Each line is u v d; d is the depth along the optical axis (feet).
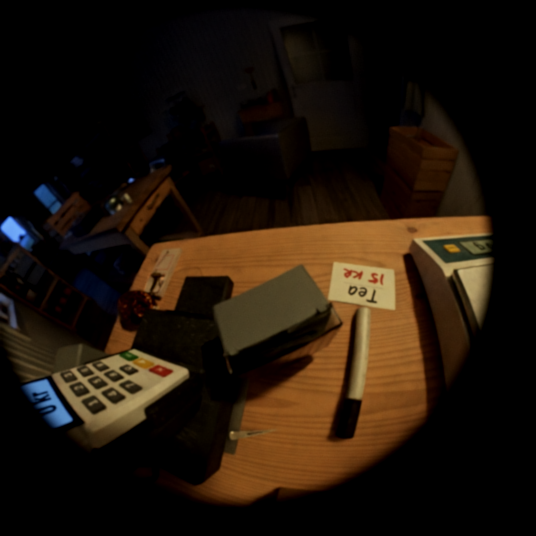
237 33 4.116
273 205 5.886
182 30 3.985
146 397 0.278
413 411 0.255
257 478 0.284
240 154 5.029
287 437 0.362
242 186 7.407
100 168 9.003
